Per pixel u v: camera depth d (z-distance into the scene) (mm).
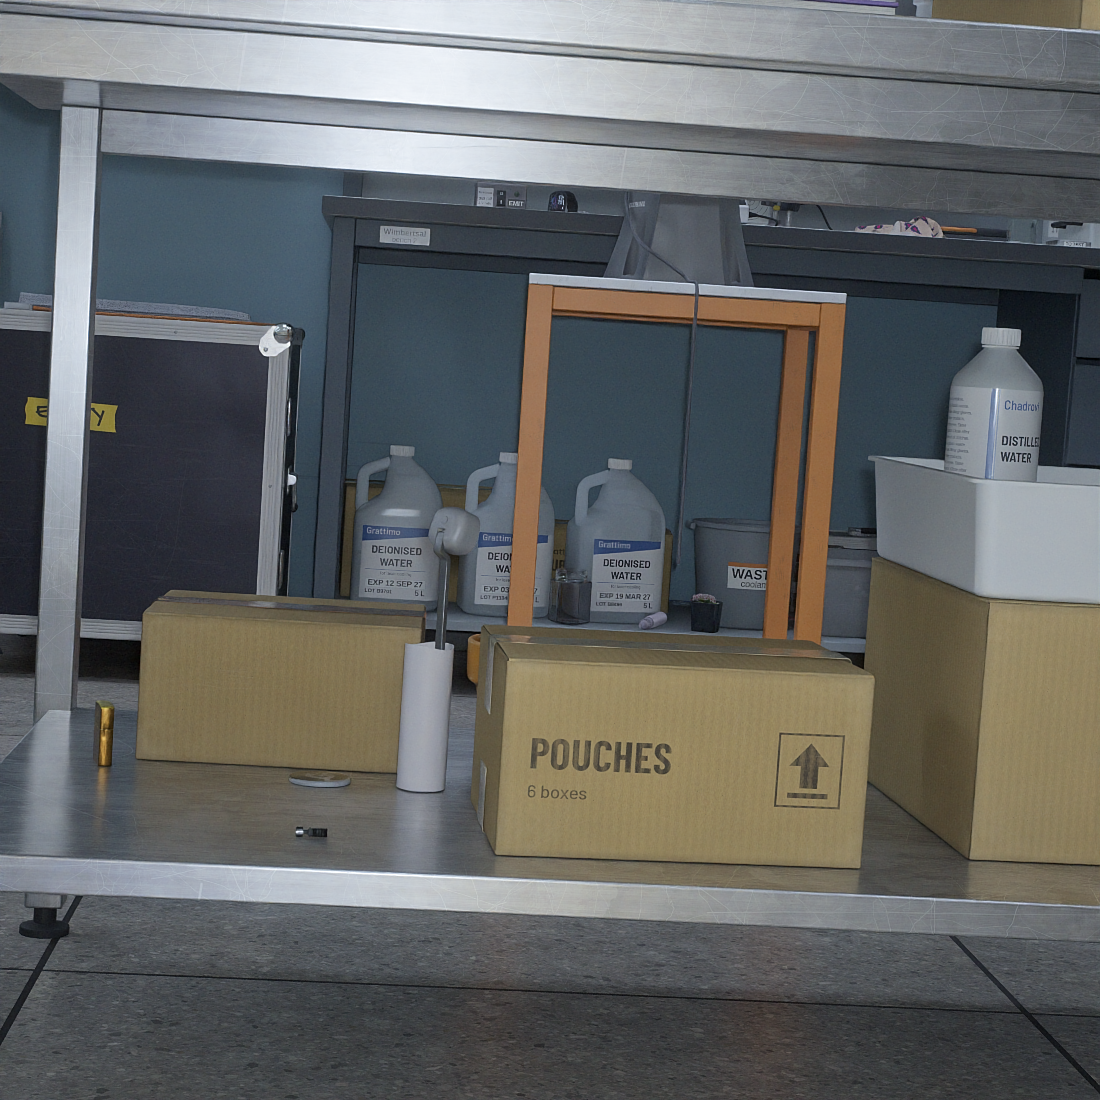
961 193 2440
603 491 4481
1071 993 2474
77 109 2361
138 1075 2002
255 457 4185
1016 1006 2410
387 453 4923
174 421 4169
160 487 4178
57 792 1988
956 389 2230
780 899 1791
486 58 1713
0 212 4794
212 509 4188
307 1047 2111
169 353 4158
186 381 4165
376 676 2163
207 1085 1987
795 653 1970
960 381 2226
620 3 1674
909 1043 2248
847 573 4431
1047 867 1942
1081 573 1944
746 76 1727
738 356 4957
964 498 1975
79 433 2390
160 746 2162
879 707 2266
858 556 4691
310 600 2326
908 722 2155
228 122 2380
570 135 2338
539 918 2650
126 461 4170
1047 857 1956
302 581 4934
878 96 1735
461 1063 2093
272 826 1905
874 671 2292
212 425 4175
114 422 4162
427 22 1665
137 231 4846
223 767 2152
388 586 4386
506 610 4406
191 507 4185
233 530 4194
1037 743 1947
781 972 2481
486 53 1712
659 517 4434
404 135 2394
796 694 1864
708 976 2445
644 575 4428
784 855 1875
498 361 4922
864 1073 2142
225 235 4859
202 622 2154
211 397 4170
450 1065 2085
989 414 2205
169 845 1810
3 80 2169
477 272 4903
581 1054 2143
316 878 1765
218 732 2163
